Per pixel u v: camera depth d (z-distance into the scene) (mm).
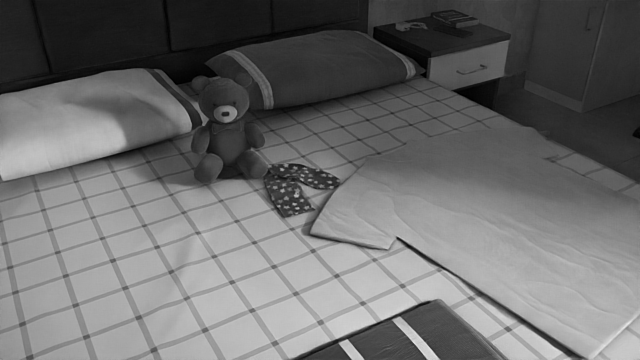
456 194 1354
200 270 1140
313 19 2220
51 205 1340
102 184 1416
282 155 1535
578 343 964
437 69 2239
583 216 1275
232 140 1402
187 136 1633
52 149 1390
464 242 1198
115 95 1565
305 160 1513
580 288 1078
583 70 2773
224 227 1262
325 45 1913
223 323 1019
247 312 1040
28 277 1126
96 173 1461
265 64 1758
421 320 1007
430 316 1015
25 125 1400
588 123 2775
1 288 1096
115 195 1374
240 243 1214
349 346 961
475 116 1725
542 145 1556
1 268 1150
